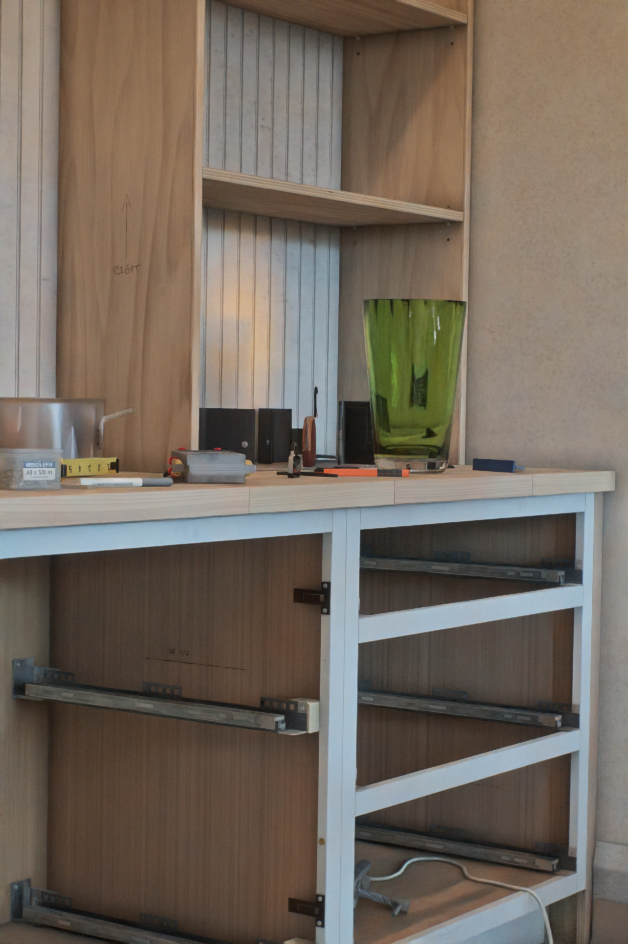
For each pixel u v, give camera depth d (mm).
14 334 3225
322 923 2967
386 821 3924
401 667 3896
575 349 3720
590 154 3693
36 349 3273
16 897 3262
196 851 3135
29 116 3235
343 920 3007
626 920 3659
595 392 3697
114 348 3233
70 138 3280
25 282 3242
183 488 2649
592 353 3699
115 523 2531
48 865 3324
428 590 3855
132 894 3216
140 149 3191
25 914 3233
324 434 3982
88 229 3261
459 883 3564
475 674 3796
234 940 3094
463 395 3844
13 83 3202
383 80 3927
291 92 3841
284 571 3021
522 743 3486
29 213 3244
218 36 3644
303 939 3011
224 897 3104
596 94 3683
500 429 3819
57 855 3311
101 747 3248
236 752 3084
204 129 3619
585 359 3708
